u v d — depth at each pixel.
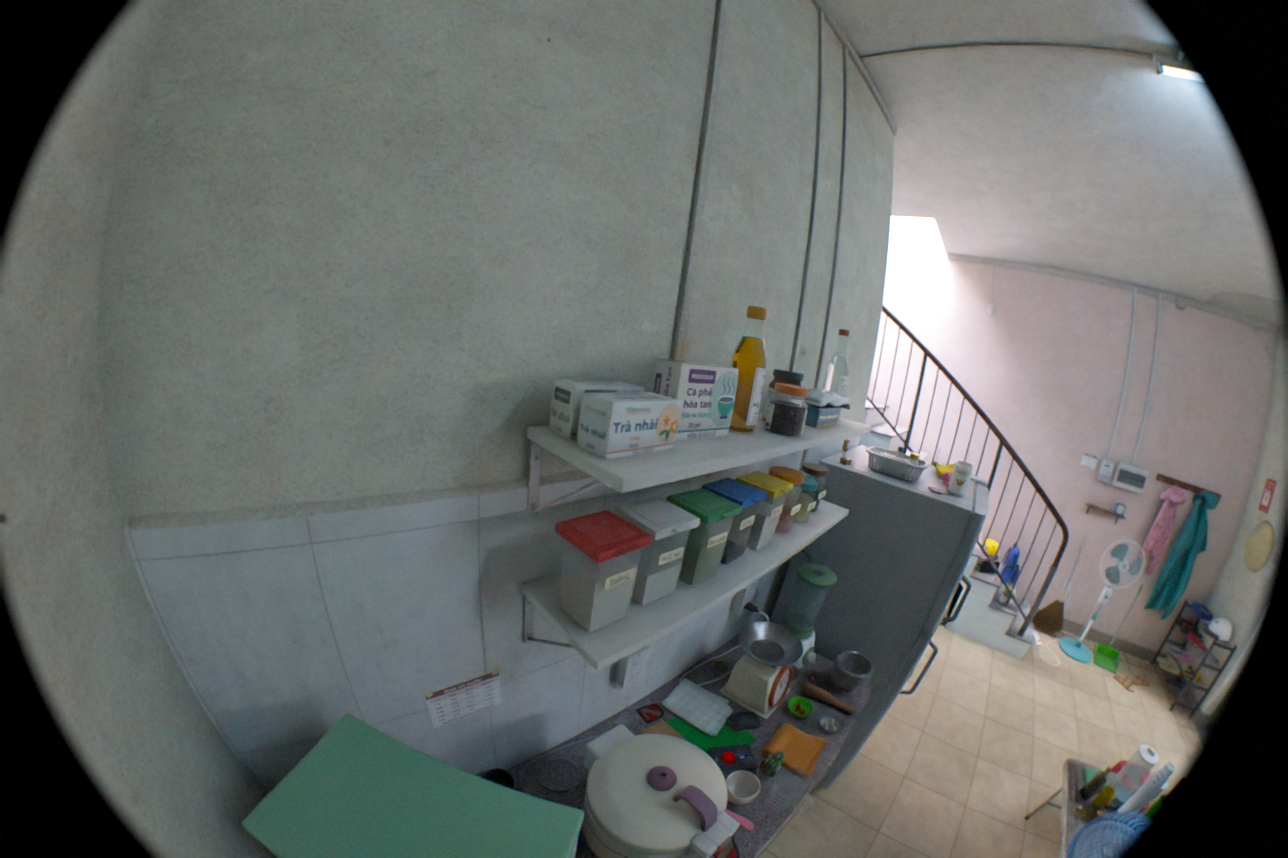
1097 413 2.157
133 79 0.117
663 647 1.060
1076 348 2.282
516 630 0.680
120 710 0.119
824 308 1.251
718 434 0.713
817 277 1.170
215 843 0.137
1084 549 2.188
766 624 1.179
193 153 0.217
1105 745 0.955
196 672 0.288
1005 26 0.624
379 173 0.378
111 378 0.210
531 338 0.586
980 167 1.571
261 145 0.271
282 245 0.328
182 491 0.291
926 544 1.099
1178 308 1.446
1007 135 1.192
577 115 0.526
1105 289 1.998
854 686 1.049
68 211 0.102
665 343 0.780
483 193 0.475
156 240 0.218
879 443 3.053
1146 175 0.781
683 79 0.634
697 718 0.988
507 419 0.592
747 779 0.755
